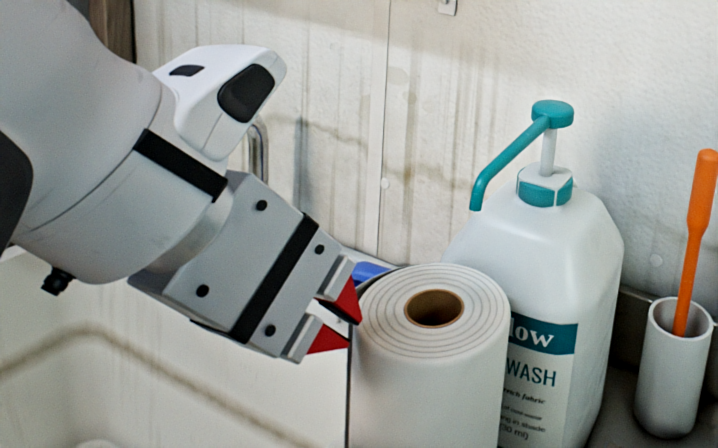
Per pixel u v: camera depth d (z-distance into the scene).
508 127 0.746
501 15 0.724
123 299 0.869
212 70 0.331
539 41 0.712
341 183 0.858
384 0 0.778
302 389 0.762
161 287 0.313
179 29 0.924
